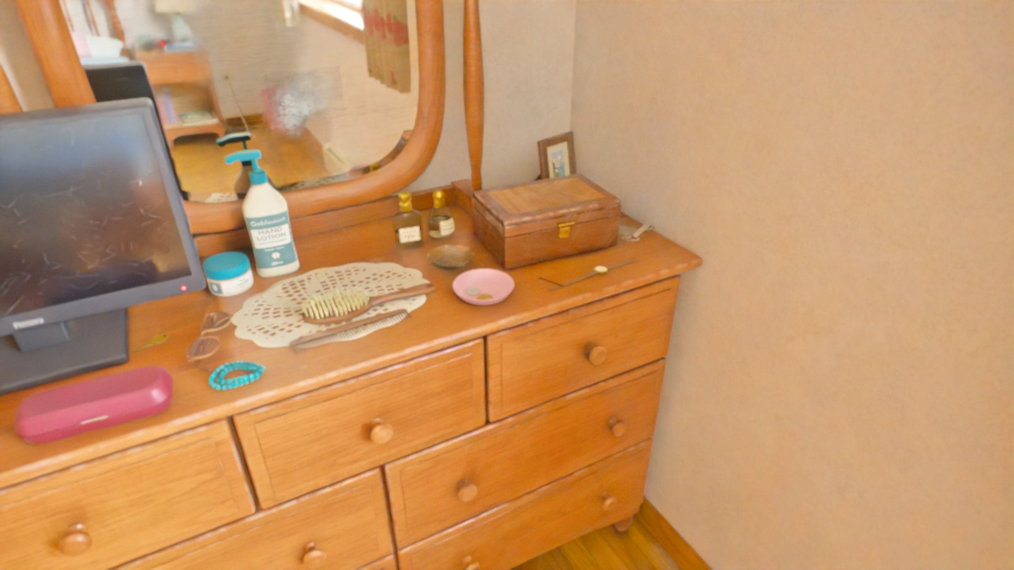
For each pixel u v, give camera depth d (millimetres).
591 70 1292
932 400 821
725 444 1214
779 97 910
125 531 803
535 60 1296
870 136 805
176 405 773
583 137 1378
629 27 1157
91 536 782
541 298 985
